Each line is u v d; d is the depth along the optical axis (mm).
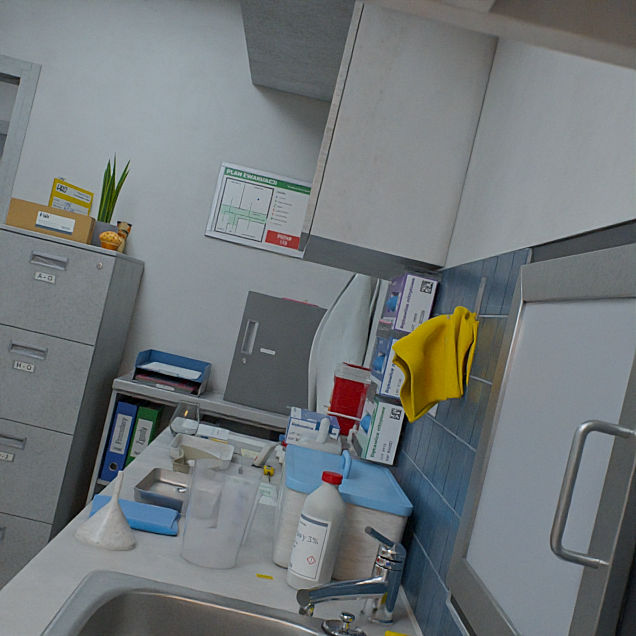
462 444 1342
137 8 3801
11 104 5775
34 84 3781
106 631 1174
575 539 790
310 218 1924
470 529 1138
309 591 1185
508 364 1138
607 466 758
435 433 1564
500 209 1503
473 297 1516
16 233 3390
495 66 1887
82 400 3185
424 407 1457
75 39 3796
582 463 817
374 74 1924
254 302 3538
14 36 3790
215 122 3811
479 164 1802
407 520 1632
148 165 3806
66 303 3169
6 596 1095
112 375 3662
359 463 1861
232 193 3808
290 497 1497
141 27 3802
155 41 3804
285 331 3541
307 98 3819
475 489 1144
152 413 3459
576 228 1057
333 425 2142
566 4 282
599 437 791
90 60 3798
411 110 1926
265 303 3538
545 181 1252
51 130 3796
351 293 3214
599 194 1002
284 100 3817
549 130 1297
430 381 1464
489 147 1737
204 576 1356
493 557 1021
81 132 3799
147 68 3804
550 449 913
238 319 3818
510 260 1314
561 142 1216
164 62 3805
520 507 966
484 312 1404
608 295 834
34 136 3794
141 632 1226
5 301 3164
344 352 3162
